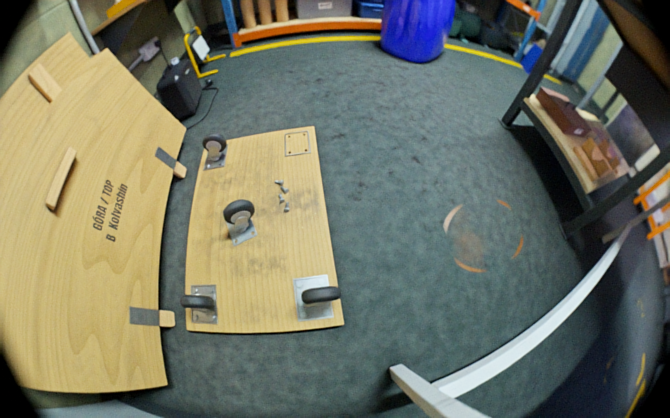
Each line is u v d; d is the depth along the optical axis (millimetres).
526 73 1275
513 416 281
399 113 789
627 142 766
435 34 853
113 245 318
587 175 454
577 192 476
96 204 290
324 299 374
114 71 329
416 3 721
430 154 695
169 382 339
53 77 149
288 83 878
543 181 671
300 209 566
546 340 385
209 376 371
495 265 517
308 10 1082
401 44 953
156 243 456
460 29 1278
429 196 618
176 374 356
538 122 607
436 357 411
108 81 314
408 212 593
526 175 679
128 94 397
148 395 299
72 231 215
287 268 494
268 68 957
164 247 522
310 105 798
